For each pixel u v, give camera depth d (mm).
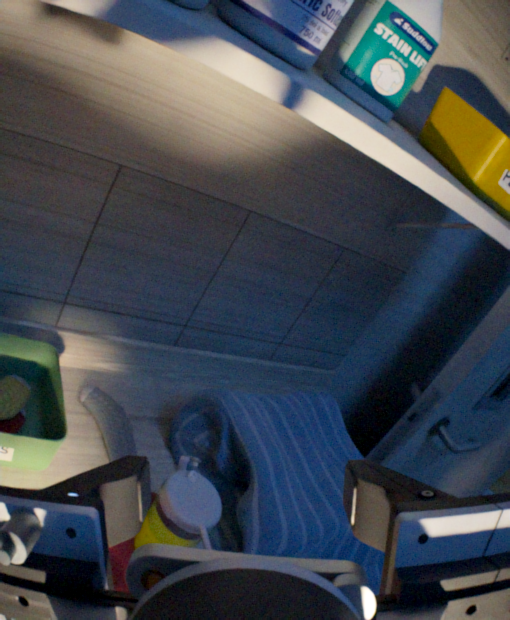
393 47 481
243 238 749
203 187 665
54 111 517
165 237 691
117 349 772
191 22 296
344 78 497
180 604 87
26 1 414
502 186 605
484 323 909
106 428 697
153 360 820
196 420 736
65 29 460
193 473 582
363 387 1179
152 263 710
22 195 560
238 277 794
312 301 903
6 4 403
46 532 122
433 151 630
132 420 754
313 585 96
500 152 564
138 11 274
